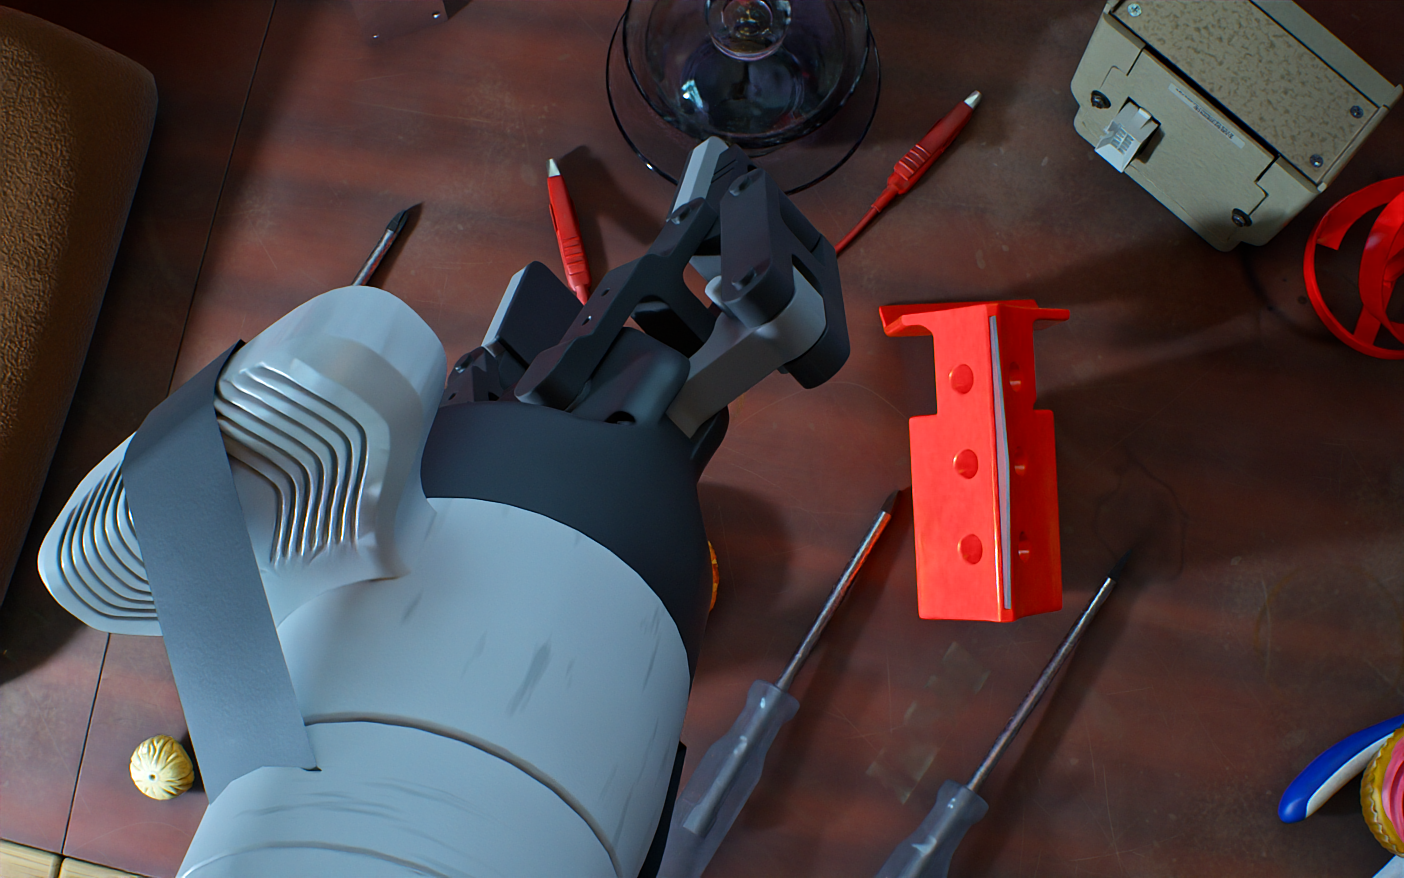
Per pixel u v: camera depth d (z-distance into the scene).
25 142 0.744
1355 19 0.840
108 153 0.772
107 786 0.779
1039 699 0.776
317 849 0.262
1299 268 0.817
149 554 0.301
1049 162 0.827
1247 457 0.802
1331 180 0.702
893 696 0.785
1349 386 0.807
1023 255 0.819
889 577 0.794
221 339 0.815
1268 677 0.784
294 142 0.831
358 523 0.302
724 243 0.378
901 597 0.792
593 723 0.298
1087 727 0.781
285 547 0.309
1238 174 0.743
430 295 0.817
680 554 0.341
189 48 0.840
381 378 0.285
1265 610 0.790
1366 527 0.796
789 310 0.352
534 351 0.455
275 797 0.274
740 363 0.359
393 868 0.261
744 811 0.776
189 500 0.296
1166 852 0.771
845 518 0.798
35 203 0.750
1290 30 0.718
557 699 0.295
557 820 0.283
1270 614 0.789
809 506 0.799
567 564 0.315
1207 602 0.791
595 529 0.325
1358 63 0.715
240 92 0.836
